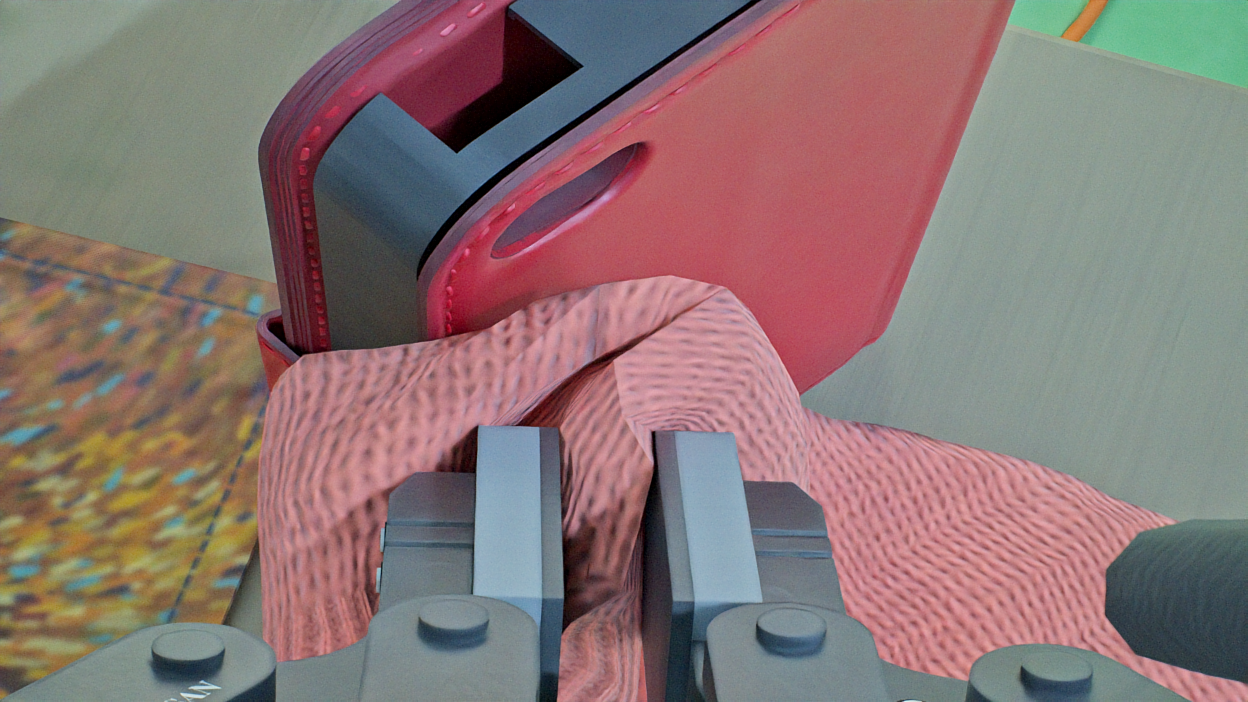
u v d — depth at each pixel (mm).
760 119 281
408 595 236
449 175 255
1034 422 401
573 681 263
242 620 383
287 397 268
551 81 286
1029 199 416
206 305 399
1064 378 404
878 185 334
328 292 289
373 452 258
